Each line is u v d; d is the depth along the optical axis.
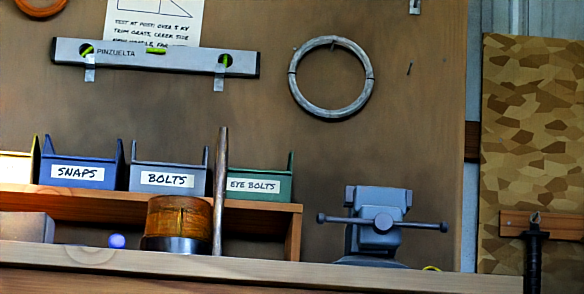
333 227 3.480
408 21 3.615
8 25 3.547
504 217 3.632
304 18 3.599
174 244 2.836
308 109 3.507
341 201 3.496
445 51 3.602
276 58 3.570
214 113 3.528
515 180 3.676
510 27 3.846
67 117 3.503
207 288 2.775
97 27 3.560
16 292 2.749
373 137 3.539
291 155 3.316
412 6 3.619
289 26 3.592
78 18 3.563
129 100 3.521
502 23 3.837
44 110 3.503
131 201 3.226
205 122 3.521
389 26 3.608
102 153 3.486
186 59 3.521
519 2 3.873
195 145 3.506
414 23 3.614
